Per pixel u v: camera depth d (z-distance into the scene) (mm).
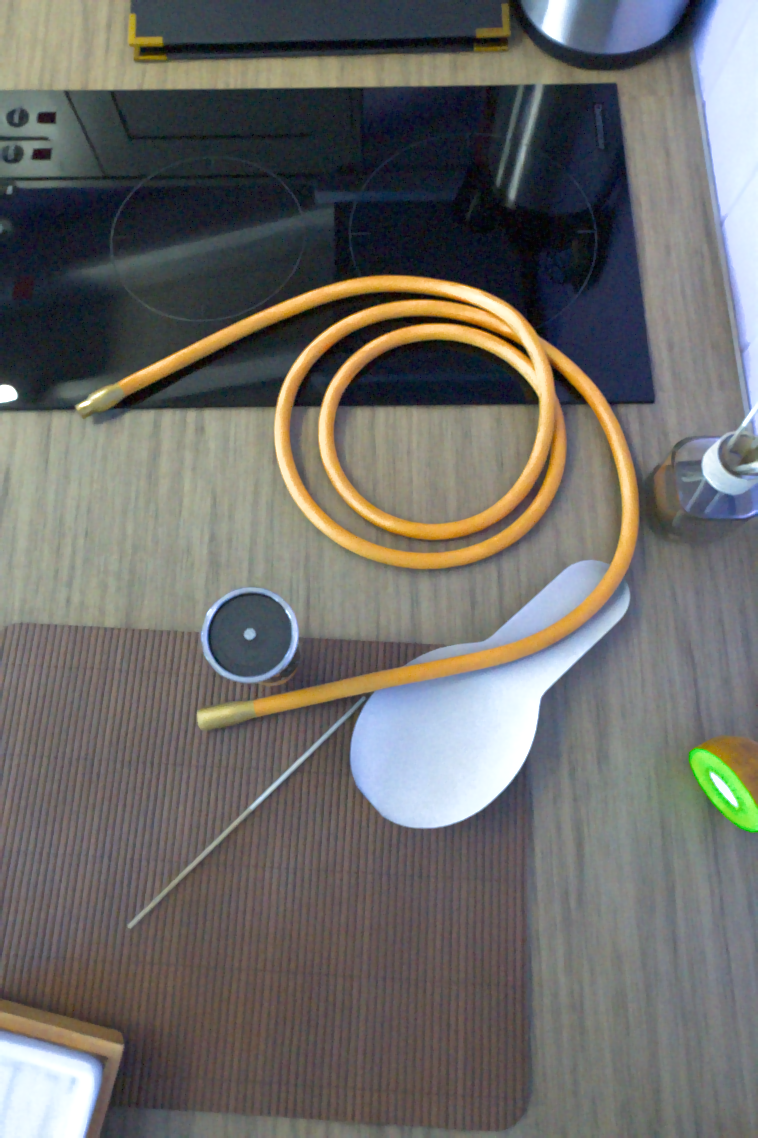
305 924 407
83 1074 346
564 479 481
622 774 431
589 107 556
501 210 532
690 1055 392
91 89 572
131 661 448
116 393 483
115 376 500
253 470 485
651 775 430
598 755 434
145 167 546
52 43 584
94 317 512
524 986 398
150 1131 385
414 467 484
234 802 425
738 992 400
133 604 461
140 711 440
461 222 530
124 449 490
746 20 498
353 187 539
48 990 400
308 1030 393
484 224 529
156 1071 389
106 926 408
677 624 454
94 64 578
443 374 497
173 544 472
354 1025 394
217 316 511
